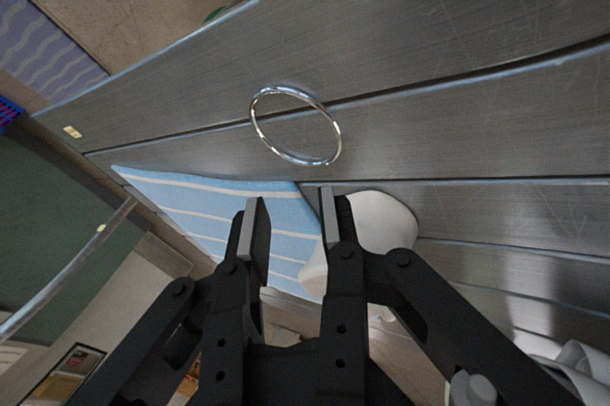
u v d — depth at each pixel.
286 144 0.243
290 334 5.284
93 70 1.642
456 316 0.092
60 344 3.349
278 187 0.289
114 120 0.339
